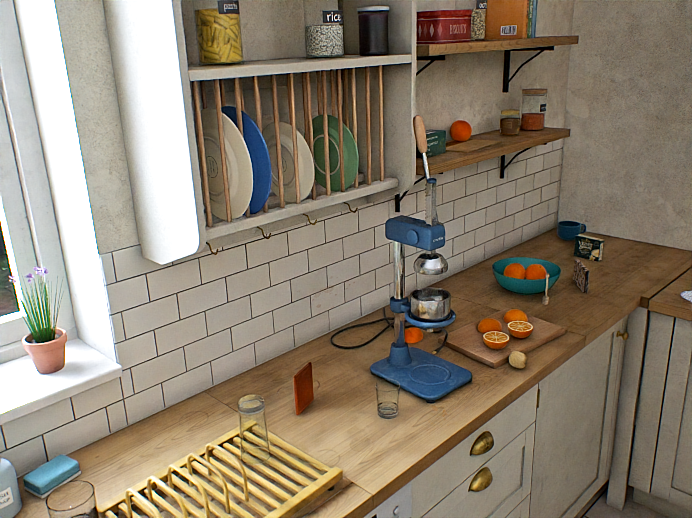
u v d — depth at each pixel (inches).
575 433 87.23
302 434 61.05
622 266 100.54
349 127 75.44
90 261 59.50
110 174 57.16
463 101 92.74
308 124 61.79
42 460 57.92
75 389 57.62
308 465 56.64
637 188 109.99
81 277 62.07
